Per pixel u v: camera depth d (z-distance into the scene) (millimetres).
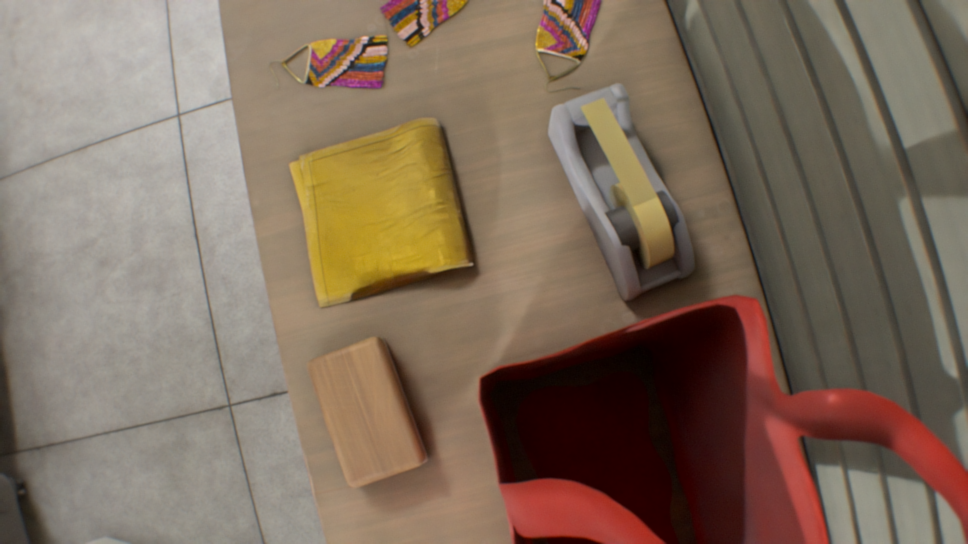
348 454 529
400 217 575
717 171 588
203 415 1354
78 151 1442
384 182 582
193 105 1451
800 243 496
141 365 1370
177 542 1316
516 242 581
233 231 1408
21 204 1426
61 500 1328
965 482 208
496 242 582
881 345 411
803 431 312
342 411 534
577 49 604
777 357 564
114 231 1413
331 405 534
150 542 1316
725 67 550
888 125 355
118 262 1402
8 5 1508
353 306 576
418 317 574
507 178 589
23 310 1390
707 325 418
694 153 591
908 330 377
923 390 371
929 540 383
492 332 571
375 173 583
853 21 364
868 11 336
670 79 601
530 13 612
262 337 1375
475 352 569
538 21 610
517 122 597
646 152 591
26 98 1466
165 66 1466
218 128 1441
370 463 528
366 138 587
